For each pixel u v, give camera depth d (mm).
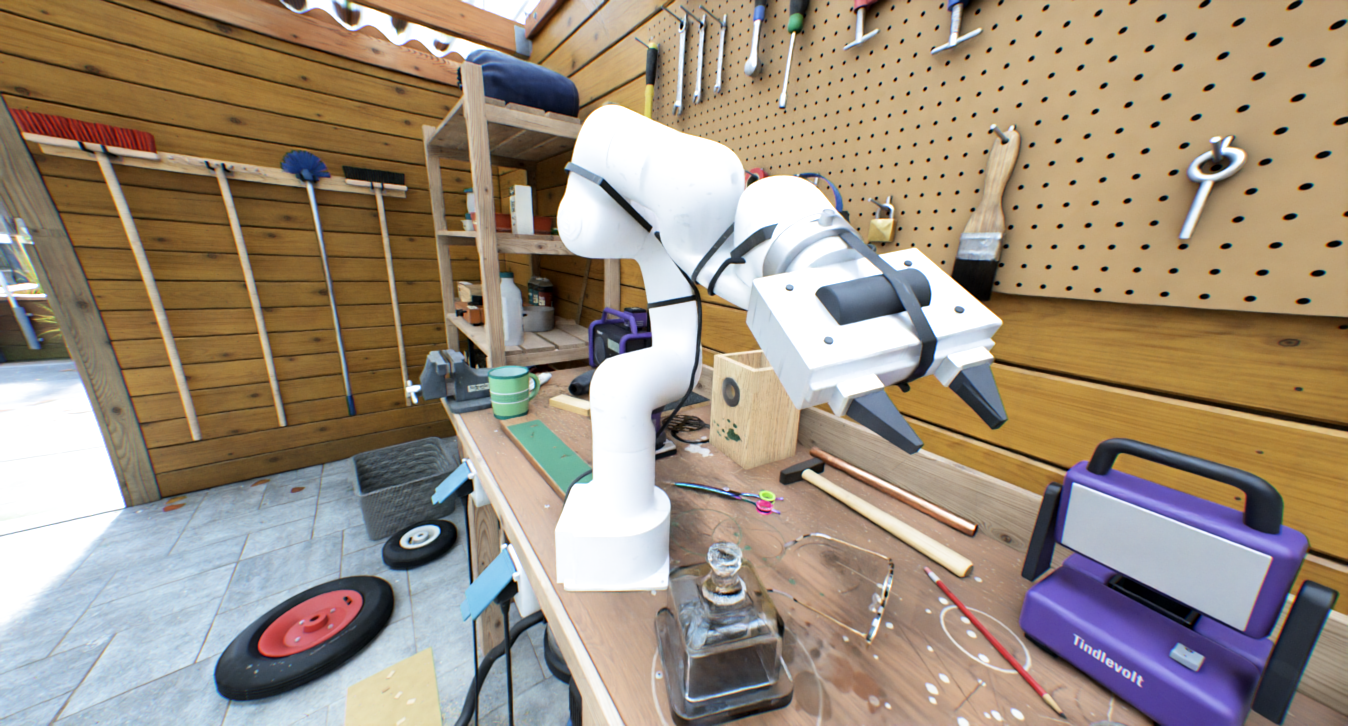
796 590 543
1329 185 426
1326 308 433
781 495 747
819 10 787
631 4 1299
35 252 1846
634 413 498
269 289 2200
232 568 1757
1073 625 457
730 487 765
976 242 610
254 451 2313
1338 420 451
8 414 3086
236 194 2074
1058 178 554
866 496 757
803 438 935
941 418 720
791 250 305
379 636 1468
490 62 1330
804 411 924
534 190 2152
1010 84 582
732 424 851
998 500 651
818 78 802
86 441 2736
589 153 442
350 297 2385
